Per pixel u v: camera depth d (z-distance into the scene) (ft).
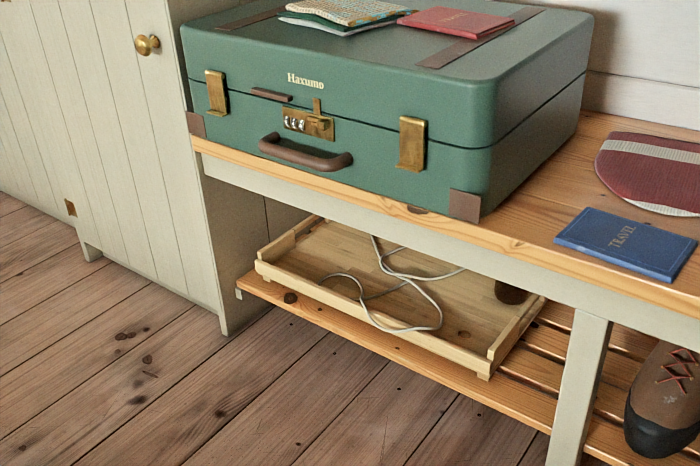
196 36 3.049
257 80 2.933
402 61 2.509
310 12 3.013
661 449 2.850
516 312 3.667
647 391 2.921
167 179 3.843
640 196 2.701
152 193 4.023
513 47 2.609
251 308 4.404
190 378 3.991
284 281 3.962
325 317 3.826
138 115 3.718
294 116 2.875
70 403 3.851
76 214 4.833
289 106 2.884
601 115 3.515
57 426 3.703
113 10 3.406
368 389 3.853
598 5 3.332
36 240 5.443
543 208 2.699
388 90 2.510
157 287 4.809
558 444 2.943
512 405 3.195
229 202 3.912
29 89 4.694
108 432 3.651
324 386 3.890
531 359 3.462
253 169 3.301
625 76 3.424
